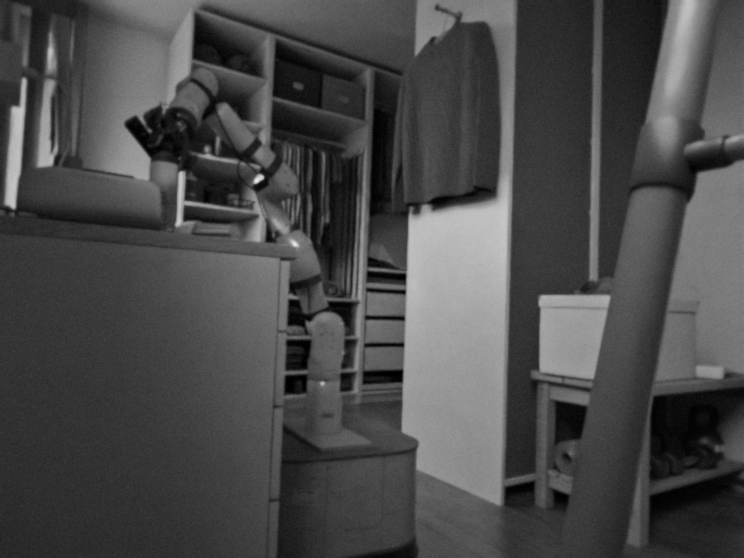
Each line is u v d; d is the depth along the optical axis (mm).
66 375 757
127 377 800
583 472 144
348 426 1609
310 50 3559
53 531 745
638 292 150
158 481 820
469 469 1964
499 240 1906
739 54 2190
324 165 3630
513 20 1917
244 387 897
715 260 2220
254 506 902
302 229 3496
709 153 151
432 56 2115
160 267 828
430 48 2129
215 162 3238
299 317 3493
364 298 3722
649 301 148
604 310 1633
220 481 872
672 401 2332
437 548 1483
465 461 1984
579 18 2142
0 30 1051
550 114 2034
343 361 3663
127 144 3463
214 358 871
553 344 1775
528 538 1572
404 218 4623
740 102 2176
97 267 781
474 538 1558
